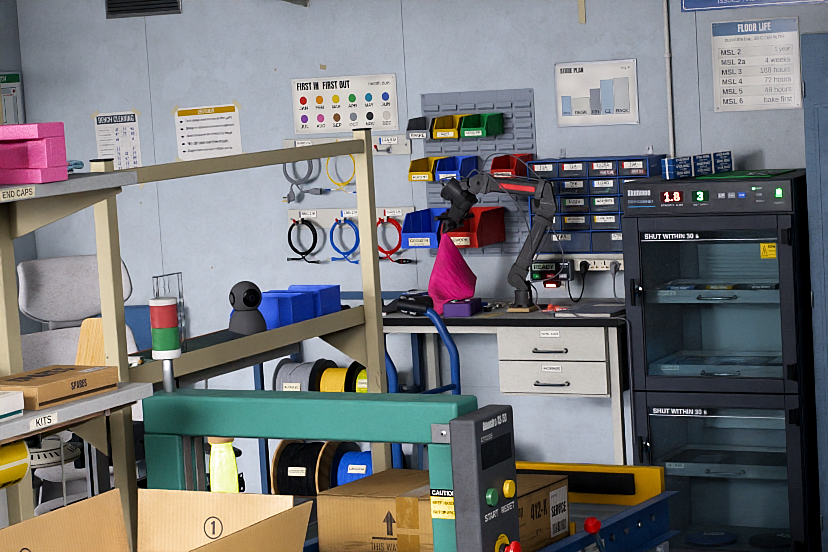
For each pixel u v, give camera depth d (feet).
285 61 26.891
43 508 20.340
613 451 25.453
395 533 13.427
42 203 11.740
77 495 20.789
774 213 22.400
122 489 13.168
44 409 10.867
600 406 25.461
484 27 25.571
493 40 25.537
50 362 20.762
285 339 15.028
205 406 12.433
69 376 11.111
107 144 28.286
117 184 11.296
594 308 23.756
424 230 26.009
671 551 23.275
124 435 13.119
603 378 23.374
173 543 11.501
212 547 10.193
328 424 12.063
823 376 22.580
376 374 16.043
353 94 26.483
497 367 26.030
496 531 11.753
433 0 25.840
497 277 25.886
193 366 13.993
